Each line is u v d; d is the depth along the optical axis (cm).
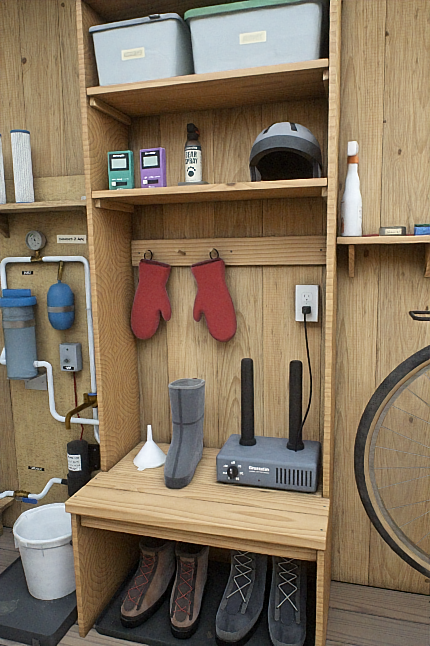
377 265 151.8
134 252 171.4
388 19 140.8
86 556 147.7
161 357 176.9
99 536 155.1
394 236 135.2
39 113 175.6
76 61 168.8
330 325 131.7
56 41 169.7
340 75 145.6
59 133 174.7
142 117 165.4
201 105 153.7
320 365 161.5
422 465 157.2
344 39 144.7
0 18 174.3
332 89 122.7
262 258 159.4
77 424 187.8
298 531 122.9
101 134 150.2
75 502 139.3
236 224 162.0
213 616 155.1
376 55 143.0
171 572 168.2
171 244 167.2
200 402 158.9
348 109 147.4
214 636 146.9
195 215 165.4
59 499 195.6
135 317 168.7
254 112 155.0
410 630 148.1
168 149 164.6
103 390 155.5
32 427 193.9
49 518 174.7
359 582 169.0
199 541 133.7
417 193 145.6
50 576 156.8
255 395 169.2
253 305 164.6
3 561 185.4
